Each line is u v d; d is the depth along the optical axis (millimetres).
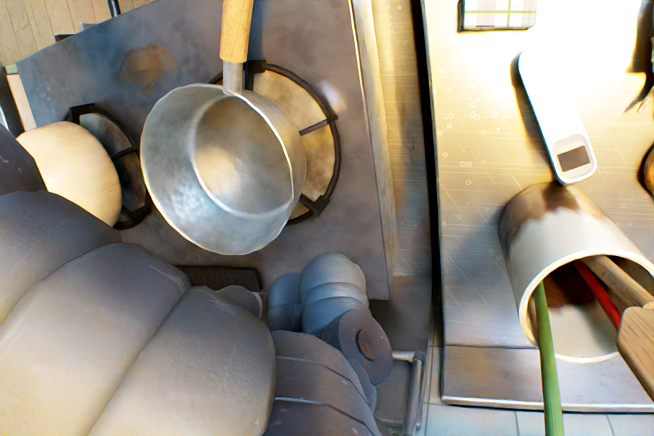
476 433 377
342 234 497
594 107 331
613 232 259
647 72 303
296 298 86
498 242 418
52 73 548
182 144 445
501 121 366
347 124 435
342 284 70
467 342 486
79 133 489
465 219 419
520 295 275
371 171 449
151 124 382
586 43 312
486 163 387
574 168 321
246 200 464
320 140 451
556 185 358
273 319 85
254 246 404
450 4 338
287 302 86
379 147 503
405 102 566
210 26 437
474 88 362
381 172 509
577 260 347
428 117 713
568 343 291
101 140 567
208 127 439
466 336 482
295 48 417
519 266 295
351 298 69
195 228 435
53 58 535
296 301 86
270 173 438
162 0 442
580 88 329
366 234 486
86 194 472
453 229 429
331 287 70
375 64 506
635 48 299
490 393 407
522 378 417
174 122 411
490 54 344
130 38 478
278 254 545
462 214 418
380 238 482
